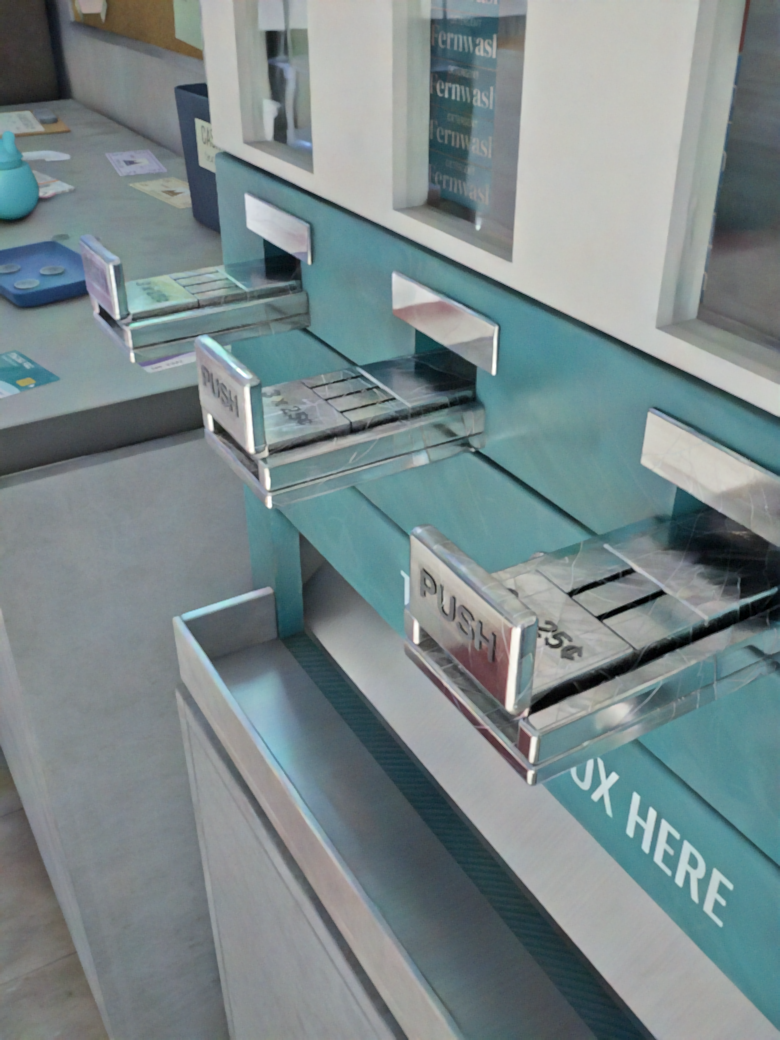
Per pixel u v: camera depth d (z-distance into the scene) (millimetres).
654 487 342
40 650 823
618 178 317
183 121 1135
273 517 692
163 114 1621
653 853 401
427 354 455
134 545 823
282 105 602
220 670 717
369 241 467
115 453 789
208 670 652
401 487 507
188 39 1394
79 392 795
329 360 540
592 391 357
